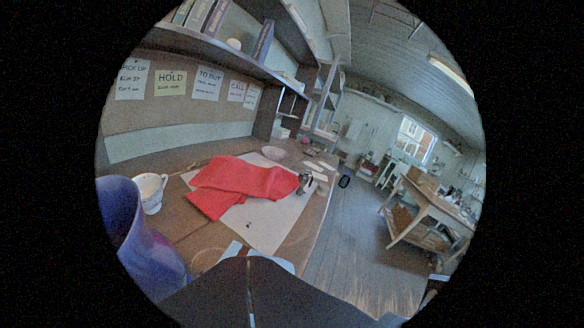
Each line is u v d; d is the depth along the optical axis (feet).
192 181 0.849
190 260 0.382
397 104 7.787
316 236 0.800
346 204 5.586
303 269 0.549
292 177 1.290
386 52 3.725
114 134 0.410
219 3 0.366
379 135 9.517
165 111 0.892
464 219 1.465
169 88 0.803
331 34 2.849
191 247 0.444
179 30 0.310
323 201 1.227
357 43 4.226
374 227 4.398
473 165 3.538
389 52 3.587
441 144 6.452
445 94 3.087
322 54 3.650
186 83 0.955
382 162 10.007
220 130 1.857
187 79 0.937
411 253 3.028
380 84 7.668
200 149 1.396
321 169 2.011
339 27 2.432
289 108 2.723
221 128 1.857
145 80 0.512
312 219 0.953
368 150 10.369
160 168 0.807
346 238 3.616
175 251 0.205
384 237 3.882
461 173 4.879
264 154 1.888
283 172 1.296
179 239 0.444
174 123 1.064
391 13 1.347
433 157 7.212
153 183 0.534
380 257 2.933
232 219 0.721
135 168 0.623
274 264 0.192
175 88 0.868
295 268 0.547
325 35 2.949
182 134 1.262
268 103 2.245
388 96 7.570
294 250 0.658
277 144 2.584
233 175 1.013
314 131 3.736
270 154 1.959
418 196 2.999
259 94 2.195
